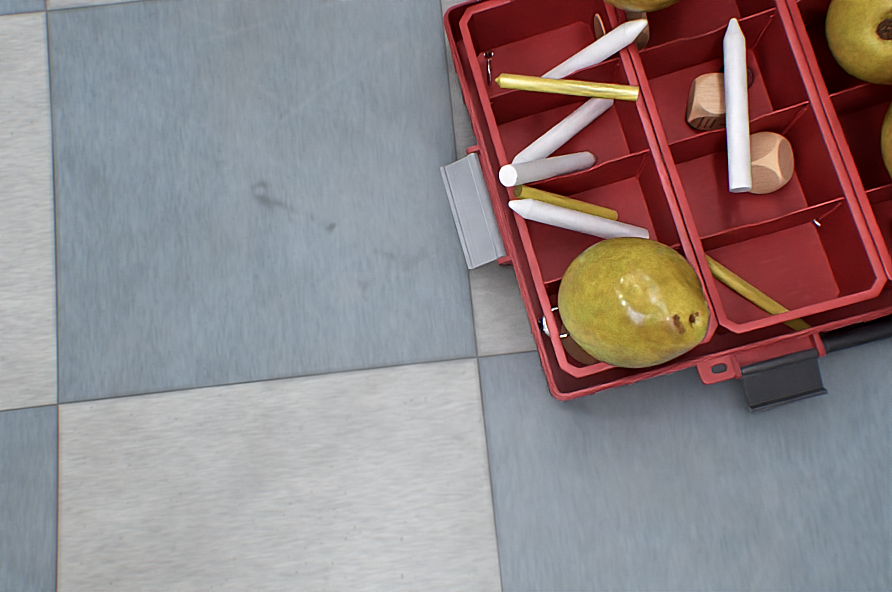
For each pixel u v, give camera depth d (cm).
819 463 59.1
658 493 59.7
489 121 58.1
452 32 63.5
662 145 56.8
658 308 47.8
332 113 66.7
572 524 59.8
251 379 63.7
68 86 69.1
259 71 67.9
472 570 59.9
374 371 62.9
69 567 62.5
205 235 65.9
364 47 67.4
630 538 59.3
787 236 60.9
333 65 67.4
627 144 62.8
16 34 70.2
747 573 58.3
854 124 61.7
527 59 64.6
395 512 61.1
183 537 62.1
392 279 64.0
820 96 56.5
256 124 67.1
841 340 58.7
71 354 65.3
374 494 61.4
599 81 61.1
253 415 63.2
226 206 66.2
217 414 63.5
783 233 60.9
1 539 63.3
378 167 65.6
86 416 64.3
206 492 62.5
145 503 62.8
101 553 62.5
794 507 58.8
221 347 64.3
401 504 61.1
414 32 67.3
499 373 62.1
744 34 60.4
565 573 59.3
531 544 59.8
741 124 56.1
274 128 67.0
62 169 67.9
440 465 61.3
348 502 61.5
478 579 59.8
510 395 61.7
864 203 55.1
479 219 59.5
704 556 58.7
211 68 68.3
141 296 65.6
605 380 60.5
